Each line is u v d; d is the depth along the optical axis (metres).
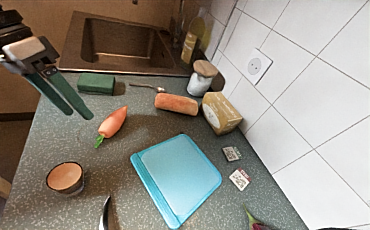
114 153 0.372
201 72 0.535
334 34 0.310
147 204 0.319
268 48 0.440
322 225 0.352
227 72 0.599
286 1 0.387
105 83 0.478
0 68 0.954
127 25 0.955
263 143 0.477
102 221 0.272
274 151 0.446
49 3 0.815
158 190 0.335
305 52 0.358
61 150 0.343
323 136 0.339
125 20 0.971
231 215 0.351
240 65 0.538
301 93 0.372
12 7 0.781
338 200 0.323
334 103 0.318
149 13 1.002
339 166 0.318
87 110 0.294
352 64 0.290
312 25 0.342
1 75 0.983
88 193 0.303
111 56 1.030
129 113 0.469
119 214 0.294
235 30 0.547
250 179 0.424
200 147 0.458
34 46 0.218
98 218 0.281
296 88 0.381
